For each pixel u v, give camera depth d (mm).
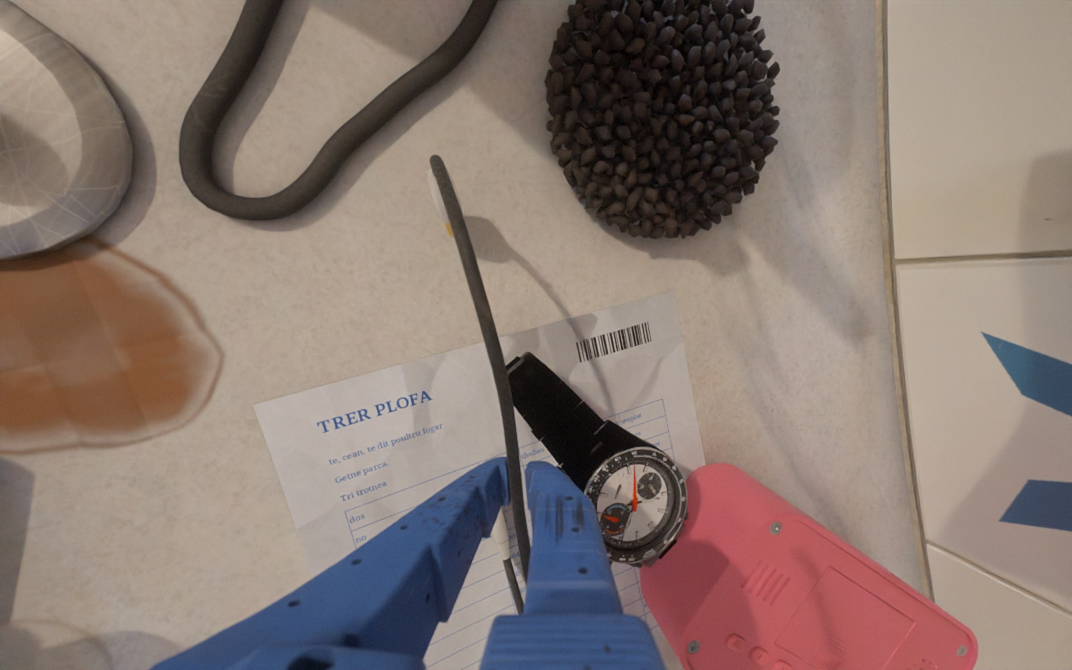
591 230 177
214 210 136
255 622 65
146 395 141
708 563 169
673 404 199
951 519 232
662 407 197
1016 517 207
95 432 139
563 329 179
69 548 141
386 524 167
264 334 148
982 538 222
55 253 131
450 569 85
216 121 134
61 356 134
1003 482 207
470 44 151
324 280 151
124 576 145
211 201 134
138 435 142
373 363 159
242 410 149
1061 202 167
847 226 215
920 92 195
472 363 169
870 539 243
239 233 143
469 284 90
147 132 134
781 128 198
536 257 172
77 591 143
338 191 149
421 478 168
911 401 231
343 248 151
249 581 156
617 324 186
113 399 138
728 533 169
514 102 163
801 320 214
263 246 145
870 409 234
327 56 144
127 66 131
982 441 209
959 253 196
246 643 60
